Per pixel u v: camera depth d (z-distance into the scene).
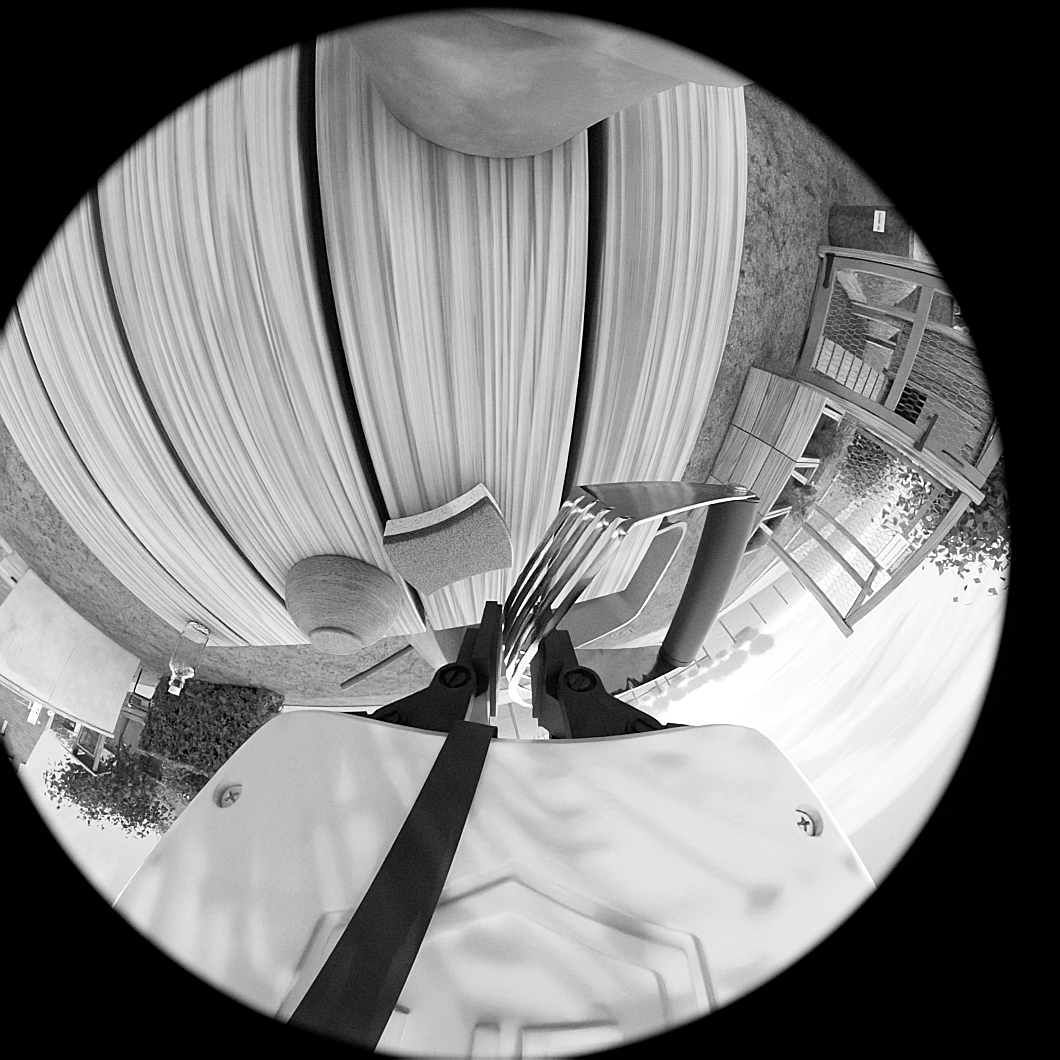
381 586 0.211
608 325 0.117
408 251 0.079
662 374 0.141
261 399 0.107
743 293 0.545
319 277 0.082
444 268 0.089
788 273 0.414
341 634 0.185
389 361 0.116
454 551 0.183
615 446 0.177
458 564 0.193
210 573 0.177
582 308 0.111
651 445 0.182
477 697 0.064
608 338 0.123
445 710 0.053
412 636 0.538
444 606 0.275
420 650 0.589
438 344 0.115
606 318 0.114
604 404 0.153
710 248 0.076
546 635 0.075
